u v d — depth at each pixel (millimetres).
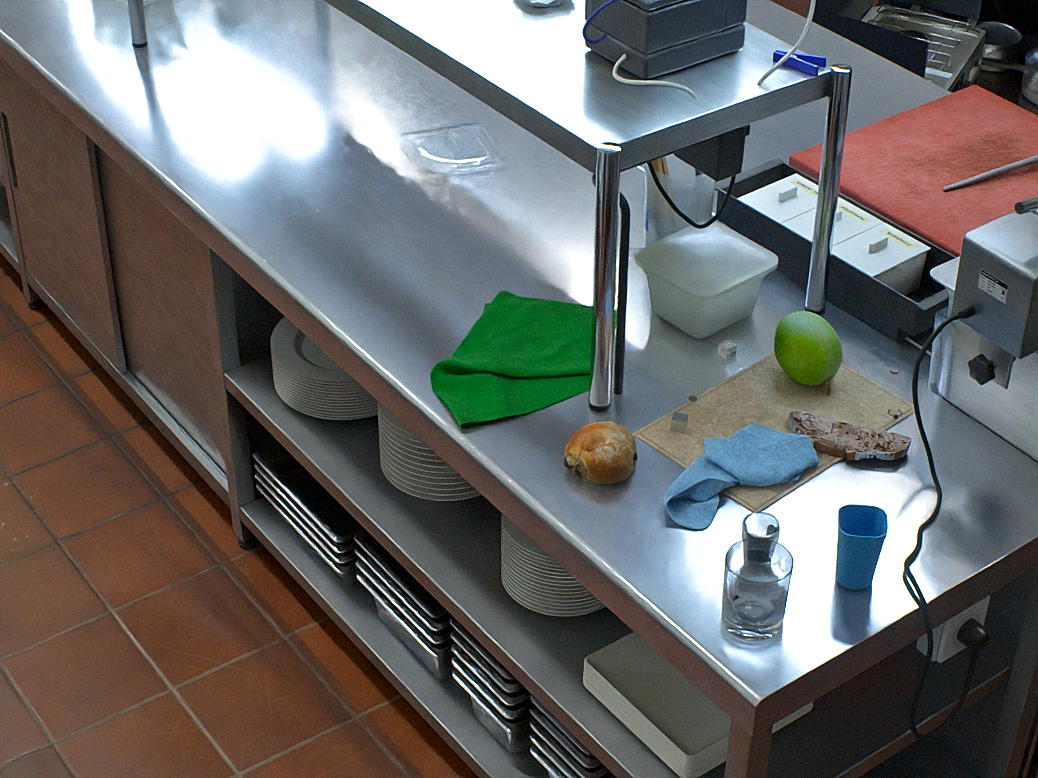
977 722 2905
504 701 2879
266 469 3395
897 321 2722
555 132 2447
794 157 3125
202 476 3645
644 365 2693
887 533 2233
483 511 3010
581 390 2640
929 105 3294
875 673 2698
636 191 3114
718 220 2980
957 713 2671
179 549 3610
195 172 3173
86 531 3653
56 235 3926
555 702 2656
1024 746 2793
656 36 2497
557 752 2789
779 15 3720
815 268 2753
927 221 2951
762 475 2447
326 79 3469
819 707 2641
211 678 3316
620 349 2583
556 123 2437
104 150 3366
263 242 2978
